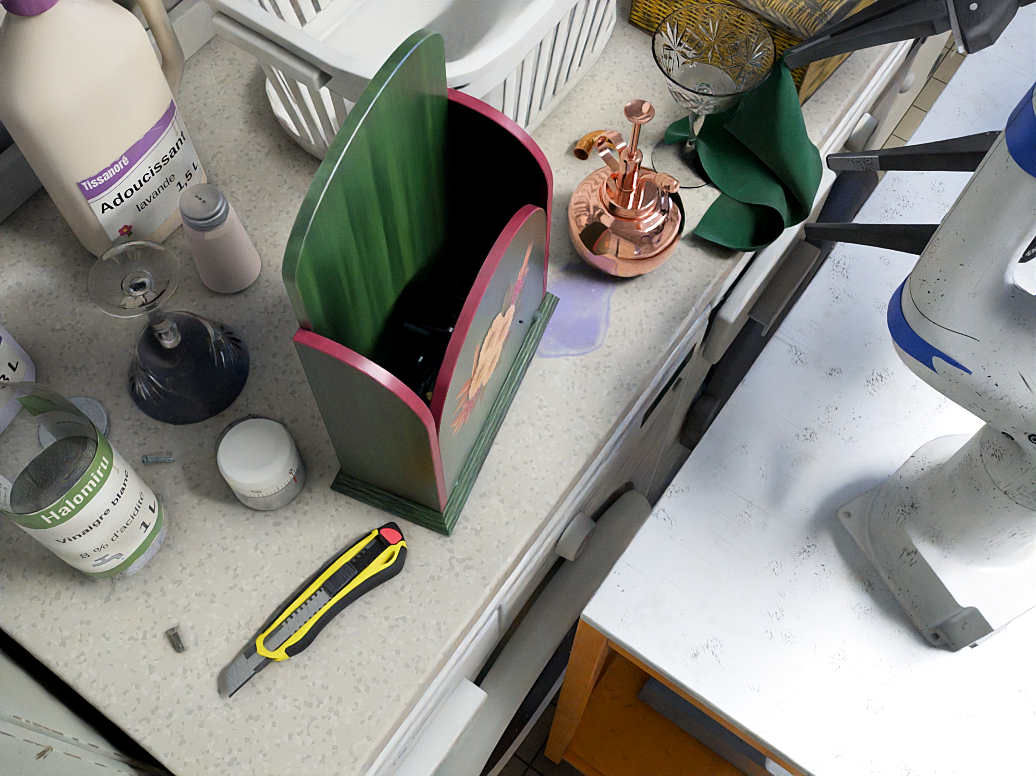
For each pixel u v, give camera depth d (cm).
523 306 84.1
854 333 92.3
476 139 75.5
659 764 147.4
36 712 68.2
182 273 95.3
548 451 87.6
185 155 93.0
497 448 87.7
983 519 70.5
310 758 76.3
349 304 68.7
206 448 87.5
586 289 94.7
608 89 105.8
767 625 80.4
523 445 87.8
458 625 80.9
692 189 100.2
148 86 84.2
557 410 89.3
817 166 99.6
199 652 79.8
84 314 93.3
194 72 106.4
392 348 81.4
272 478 80.2
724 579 82.0
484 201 81.9
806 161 96.4
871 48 108.7
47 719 68.8
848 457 86.9
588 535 95.7
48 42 75.4
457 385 71.4
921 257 61.0
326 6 106.7
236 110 104.1
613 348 92.1
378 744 77.1
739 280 105.5
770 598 81.4
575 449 87.7
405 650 80.0
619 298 94.5
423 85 67.2
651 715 150.4
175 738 76.9
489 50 78.6
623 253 90.2
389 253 72.6
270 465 80.2
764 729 76.9
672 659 79.2
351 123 59.7
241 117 103.7
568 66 106.6
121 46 79.8
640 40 108.9
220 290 93.4
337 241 62.8
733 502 85.0
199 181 96.9
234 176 100.4
